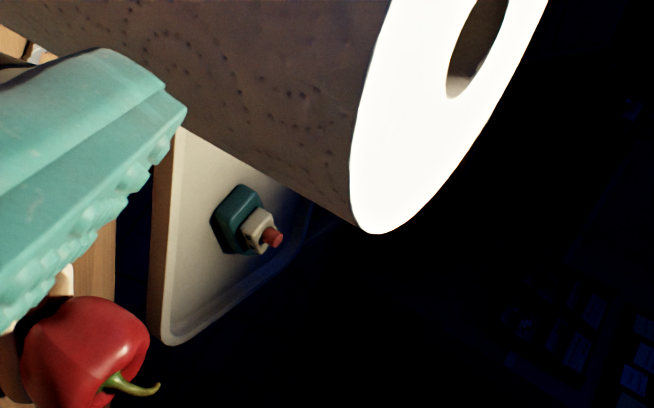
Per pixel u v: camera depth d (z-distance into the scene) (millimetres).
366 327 3219
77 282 499
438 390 3128
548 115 3377
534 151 4034
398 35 125
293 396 3967
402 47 130
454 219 3449
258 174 632
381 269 3251
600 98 3197
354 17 119
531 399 2815
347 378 3422
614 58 3093
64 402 386
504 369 2838
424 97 159
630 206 3826
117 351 399
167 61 158
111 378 415
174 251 540
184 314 644
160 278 554
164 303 569
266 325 2936
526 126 3469
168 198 501
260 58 136
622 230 3909
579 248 3894
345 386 3452
